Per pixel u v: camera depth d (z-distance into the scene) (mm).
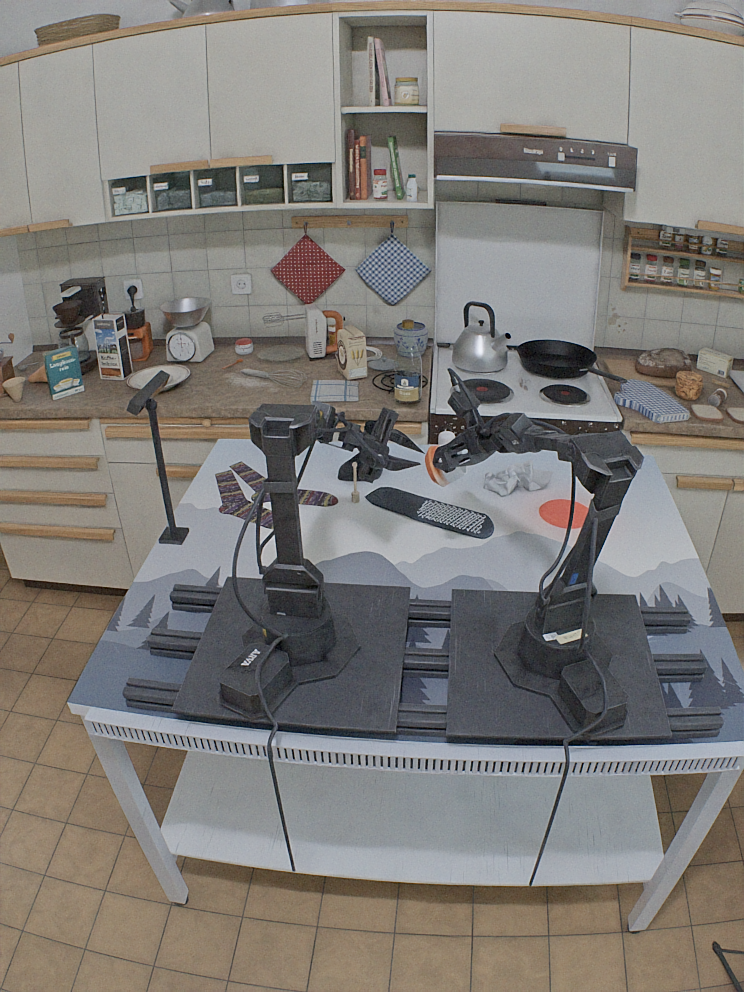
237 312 2689
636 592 1486
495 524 1721
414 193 2117
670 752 1115
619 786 1735
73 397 2352
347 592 1438
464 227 2410
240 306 2675
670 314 2521
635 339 2592
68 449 2388
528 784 1765
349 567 1586
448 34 1809
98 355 2435
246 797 1742
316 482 1901
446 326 2607
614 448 997
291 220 2471
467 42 1818
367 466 1450
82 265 2622
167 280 2638
